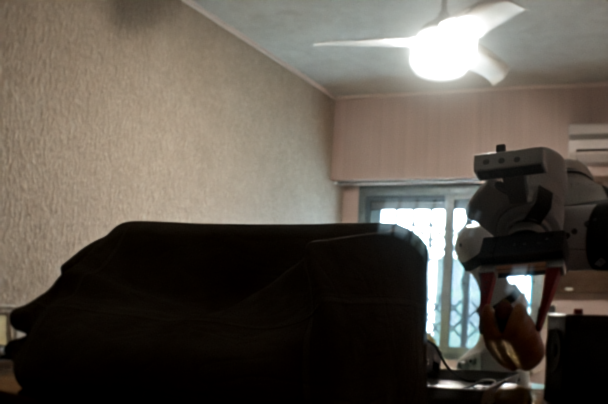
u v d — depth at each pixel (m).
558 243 0.911
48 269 2.987
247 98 4.463
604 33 3.945
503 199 0.968
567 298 4.914
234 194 4.321
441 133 5.229
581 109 4.833
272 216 4.727
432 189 5.433
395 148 5.358
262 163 4.620
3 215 2.771
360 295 0.851
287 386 0.773
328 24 4.165
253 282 1.019
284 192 4.876
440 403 1.084
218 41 4.176
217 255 1.057
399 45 3.288
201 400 0.807
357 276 0.866
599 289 4.824
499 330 0.822
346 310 0.819
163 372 0.821
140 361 0.838
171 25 3.773
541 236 0.935
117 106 3.397
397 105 5.403
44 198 2.974
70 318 0.954
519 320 0.806
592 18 3.758
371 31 4.231
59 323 0.952
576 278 4.902
